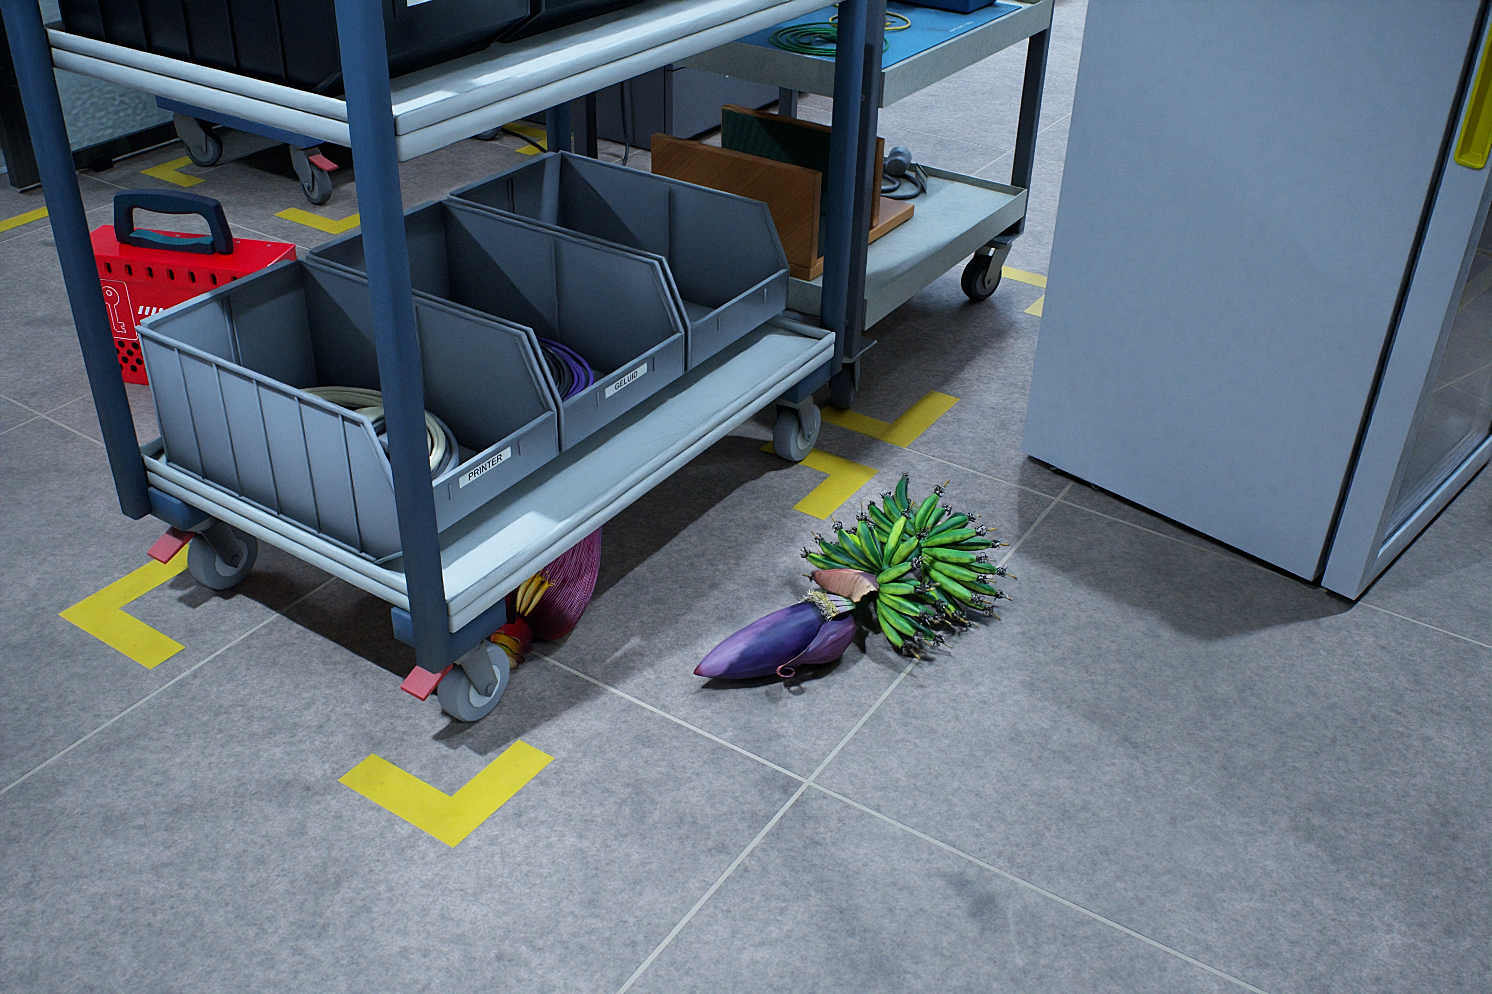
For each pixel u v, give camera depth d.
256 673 1.402
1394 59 1.283
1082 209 1.586
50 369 1.942
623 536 1.628
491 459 1.292
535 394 1.355
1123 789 1.296
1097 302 1.620
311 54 1.011
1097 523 1.679
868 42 1.578
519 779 1.287
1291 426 1.505
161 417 1.374
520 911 1.156
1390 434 1.428
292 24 1.008
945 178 2.194
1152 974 1.117
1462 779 1.315
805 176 1.763
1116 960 1.128
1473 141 1.273
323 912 1.148
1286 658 1.467
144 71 1.115
